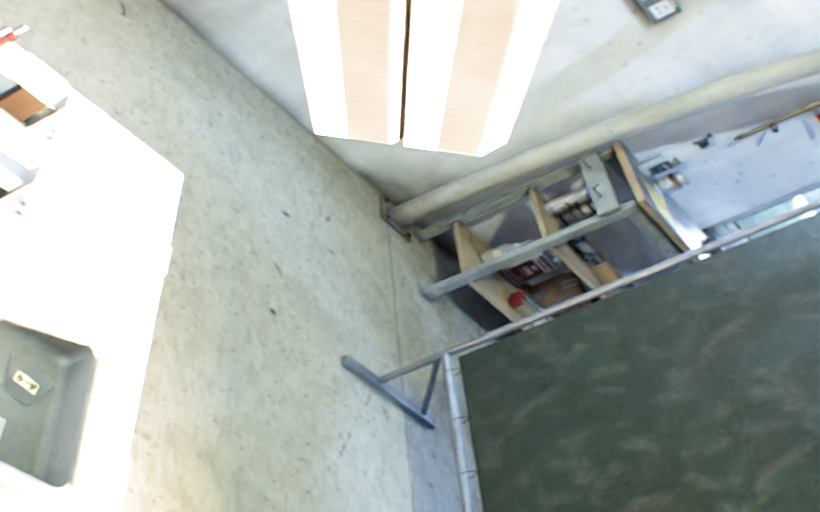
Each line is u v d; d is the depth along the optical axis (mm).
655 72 3820
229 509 2266
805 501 2165
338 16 83
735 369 2491
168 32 3449
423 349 3576
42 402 816
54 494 734
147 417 2230
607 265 3956
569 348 2821
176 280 2626
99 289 963
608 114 3933
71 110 1104
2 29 937
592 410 2626
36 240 933
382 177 4085
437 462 3167
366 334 3297
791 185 4198
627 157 3814
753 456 2290
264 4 3574
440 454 3214
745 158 4098
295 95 3820
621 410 2576
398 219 4037
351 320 3271
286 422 2642
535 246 3724
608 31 3699
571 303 2932
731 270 2723
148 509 2070
